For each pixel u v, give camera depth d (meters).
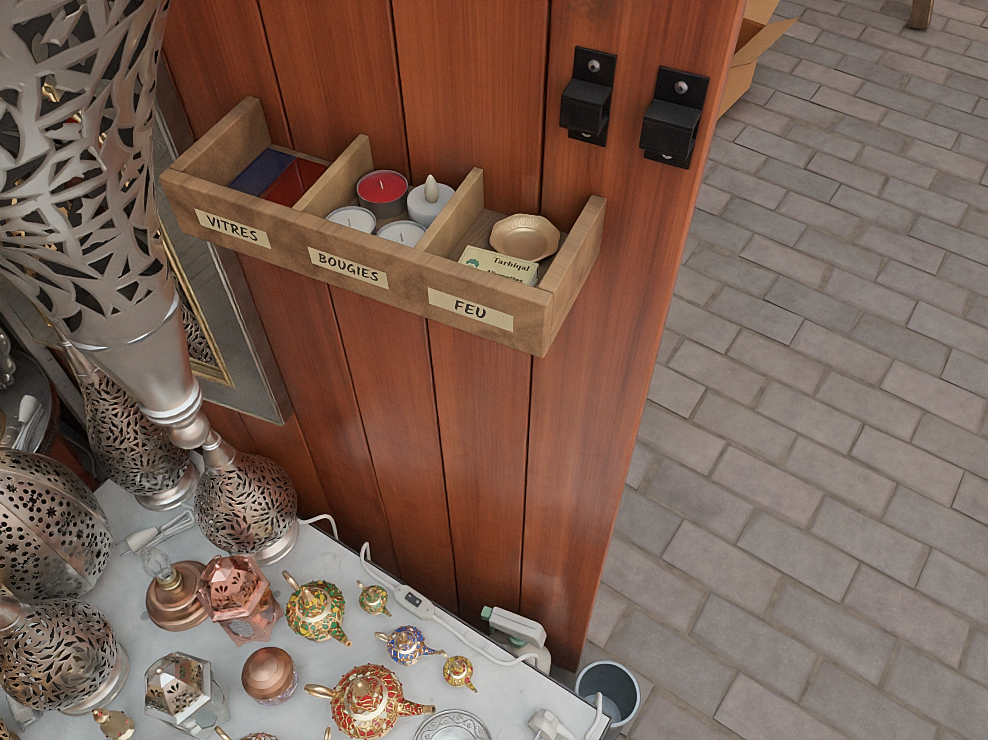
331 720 0.972
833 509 1.547
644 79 0.469
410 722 0.970
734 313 1.855
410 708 0.926
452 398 0.834
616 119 0.497
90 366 0.929
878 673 1.358
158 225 0.211
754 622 1.410
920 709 1.323
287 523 1.036
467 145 0.565
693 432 1.655
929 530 1.519
